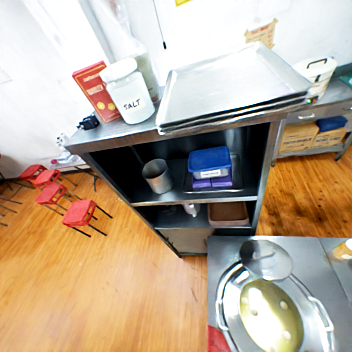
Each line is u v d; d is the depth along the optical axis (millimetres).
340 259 749
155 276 1637
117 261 1849
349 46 1434
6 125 2531
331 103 1408
